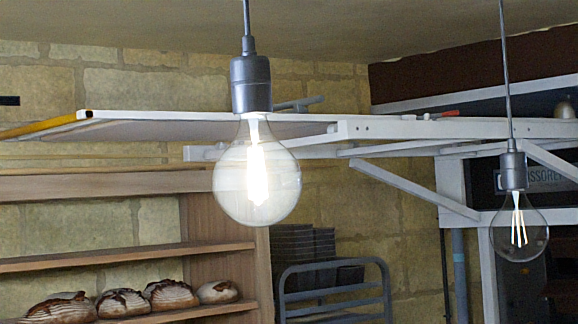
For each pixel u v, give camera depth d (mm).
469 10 3626
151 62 4046
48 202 3634
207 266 3882
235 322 3730
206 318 3894
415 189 3996
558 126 3271
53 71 3748
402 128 2765
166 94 4082
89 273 3775
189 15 3390
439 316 5080
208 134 2948
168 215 4035
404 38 4173
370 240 4796
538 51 4166
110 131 2630
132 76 3981
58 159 3728
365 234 4777
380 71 4830
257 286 3553
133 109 3968
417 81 4656
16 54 3655
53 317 3057
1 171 2943
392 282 4869
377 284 4021
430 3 3452
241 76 939
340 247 4660
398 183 3932
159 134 2833
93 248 3795
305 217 4528
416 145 3372
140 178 3249
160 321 3266
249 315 3655
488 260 4637
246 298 3669
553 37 4112
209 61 4242
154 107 4037
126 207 3907
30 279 3618
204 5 3240
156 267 3978
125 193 3207
